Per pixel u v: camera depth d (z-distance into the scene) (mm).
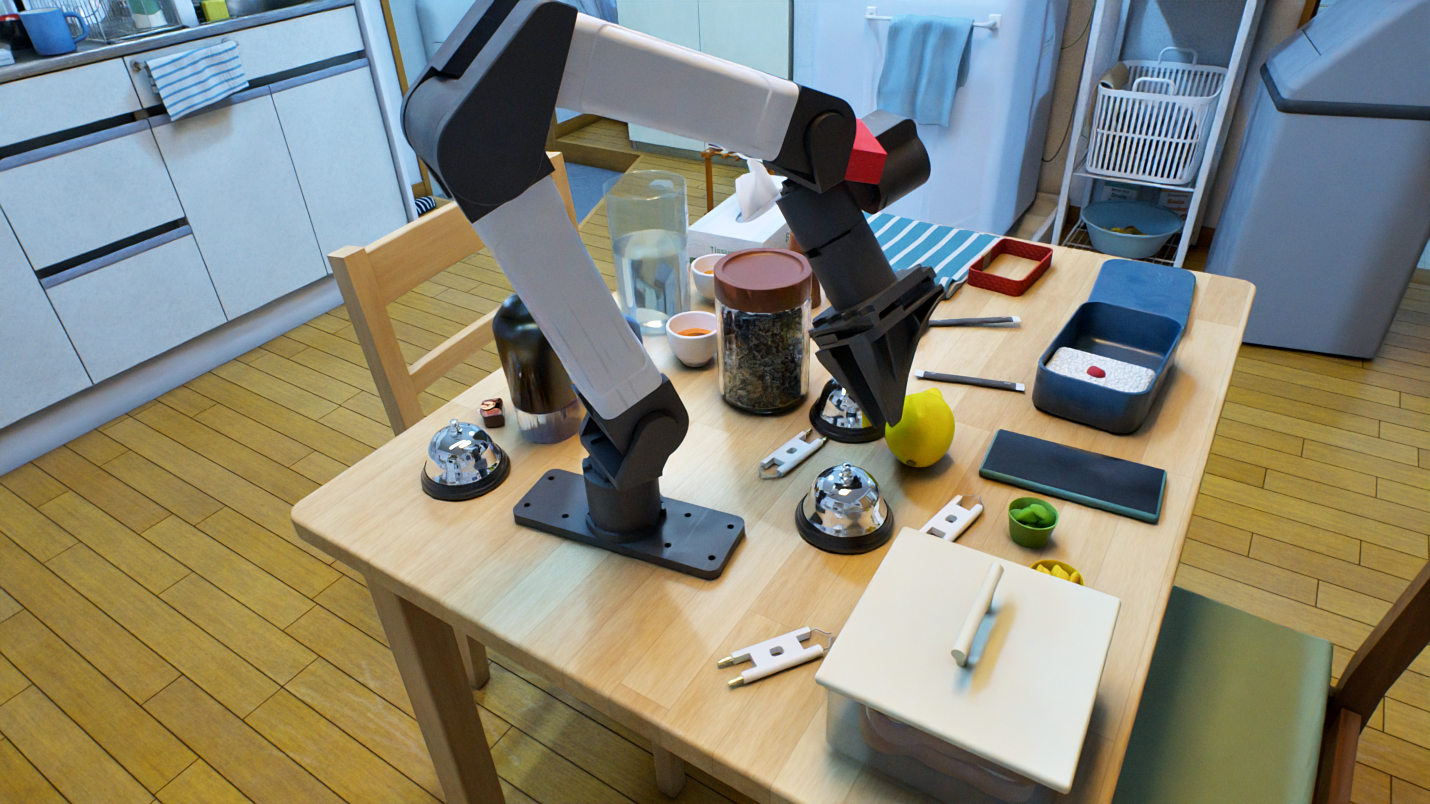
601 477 713
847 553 724
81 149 1981
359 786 1332
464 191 510
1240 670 897
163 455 2082
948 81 2259
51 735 1438
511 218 545
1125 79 2484
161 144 2120
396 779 1339
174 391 2324
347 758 1374
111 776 1369
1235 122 2521
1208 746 829
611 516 721
